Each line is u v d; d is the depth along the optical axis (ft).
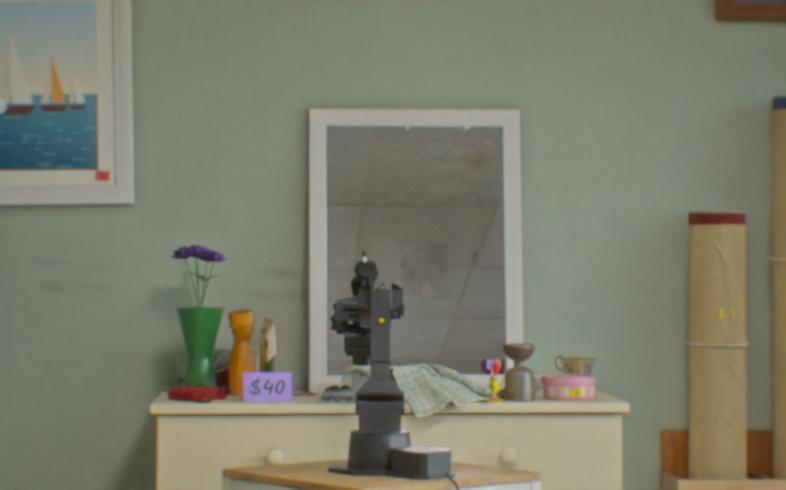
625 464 16.707
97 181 16.448
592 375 16.697
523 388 15.319
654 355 16.723
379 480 13.195
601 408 15.204
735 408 16.173
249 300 16.562
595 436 15.250
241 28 16.570
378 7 16.625
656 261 16.727
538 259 16.680
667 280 16.731
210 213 16.550
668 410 16.726
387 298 14.337
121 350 16.510
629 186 16.719
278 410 15.086
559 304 16.687
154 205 16.528
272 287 16.572
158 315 16.526
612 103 16.716
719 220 16.146
